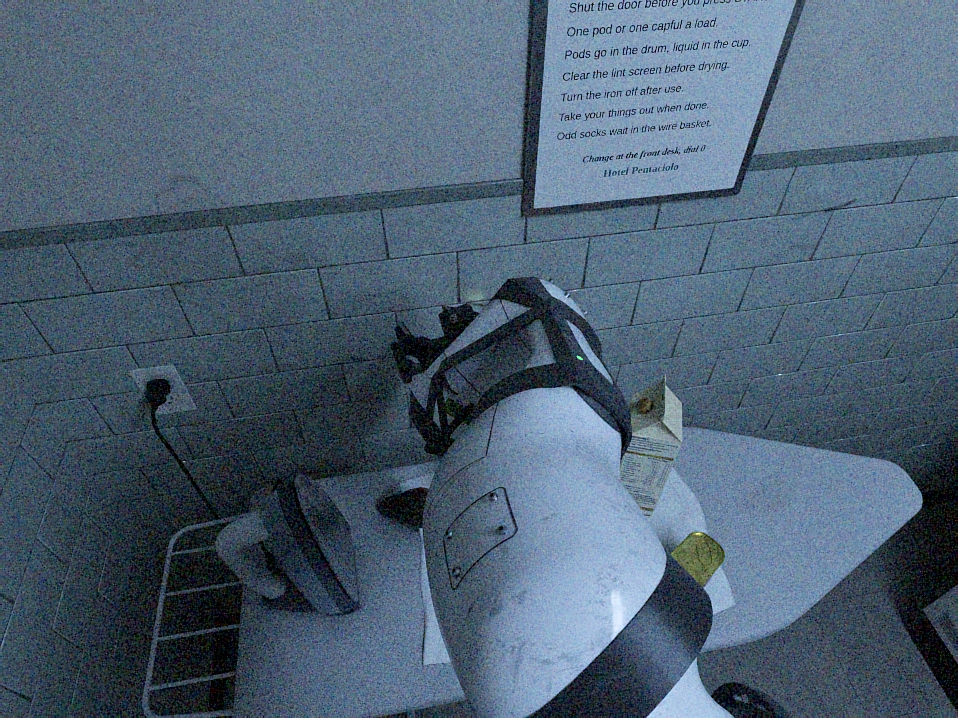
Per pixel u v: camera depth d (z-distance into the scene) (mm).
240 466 1185
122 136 703
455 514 275
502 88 742
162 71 661
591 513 244
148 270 833
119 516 1195
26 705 854
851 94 832
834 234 1014
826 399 1389
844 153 893
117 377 963
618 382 1203
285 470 1220
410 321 988
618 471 347
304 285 898
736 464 1066
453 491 293
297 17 647
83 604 1030
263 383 1031
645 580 219
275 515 729
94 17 613
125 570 1189
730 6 705
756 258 1022
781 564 943
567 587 212
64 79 649
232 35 648
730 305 1097
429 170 804
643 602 214
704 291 1058
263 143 739
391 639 871
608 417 358
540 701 207
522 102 759
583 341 435
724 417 1367
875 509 1005
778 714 220
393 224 850
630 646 206
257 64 673
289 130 733
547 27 687
